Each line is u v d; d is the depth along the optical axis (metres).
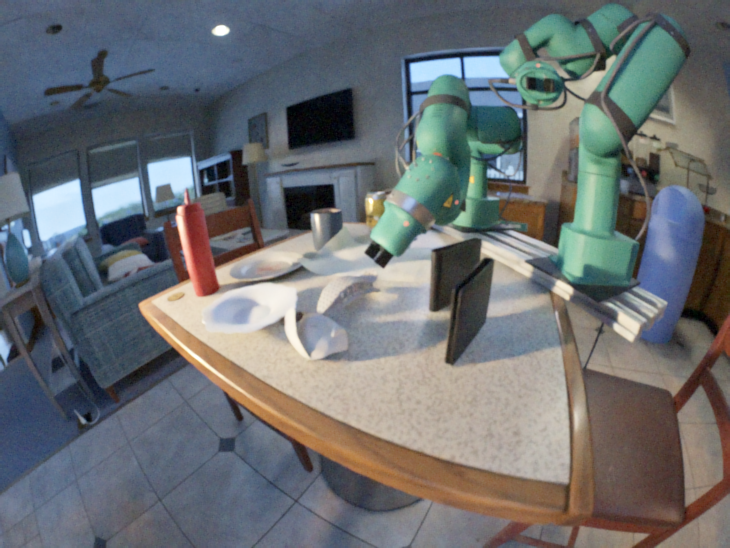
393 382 0.256
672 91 0.939
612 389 0.449
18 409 0.499
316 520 0.617
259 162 3.715
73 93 1.303
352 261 0.591
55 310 0.630
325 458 0.836
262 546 0.503
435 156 0.353
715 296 0.918
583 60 0.241
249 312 0.383
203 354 0.295
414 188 0.350
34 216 1.749
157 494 0.570
